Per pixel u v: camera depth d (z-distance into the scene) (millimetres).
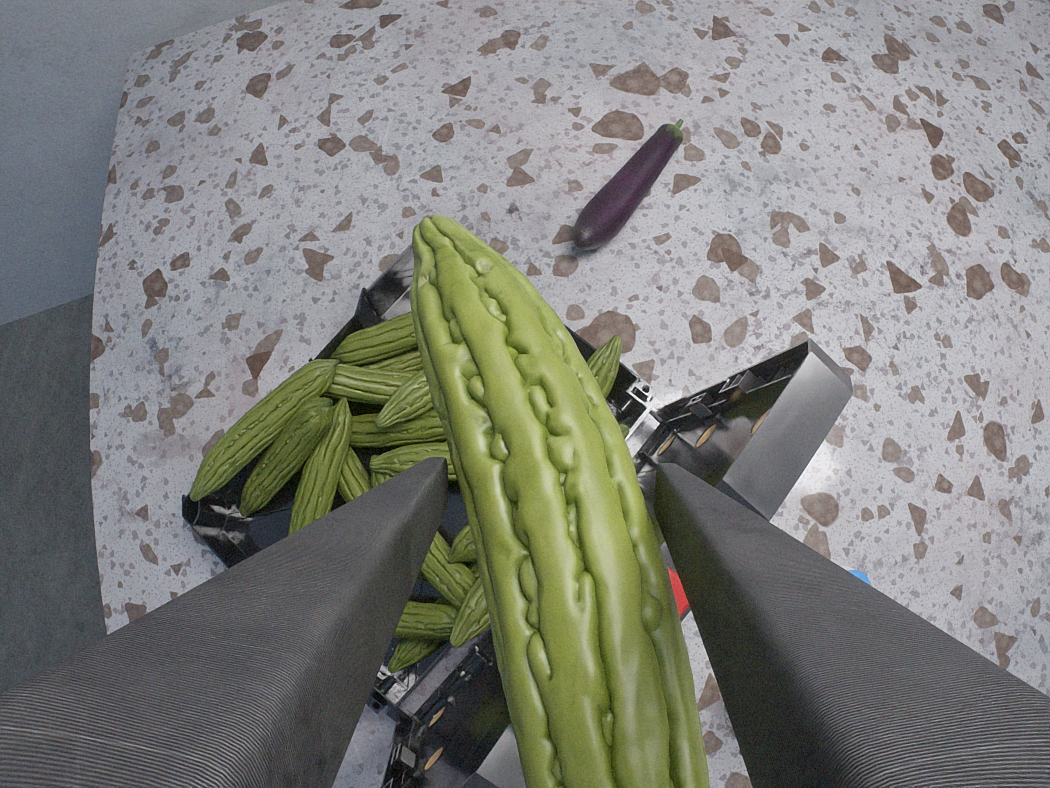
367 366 633
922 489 632
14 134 998
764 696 57
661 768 91
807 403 323
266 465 586
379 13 826
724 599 75
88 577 1428
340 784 564
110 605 613
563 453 116
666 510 118
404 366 637
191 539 634
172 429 667
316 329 694
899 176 740
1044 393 657
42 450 1524
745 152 747
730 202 727
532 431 118
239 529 629
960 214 725
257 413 558
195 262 722
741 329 685
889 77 789
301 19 831
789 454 317
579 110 766
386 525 89
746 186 733
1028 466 633
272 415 558
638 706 95
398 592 88
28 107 951
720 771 561
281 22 832
